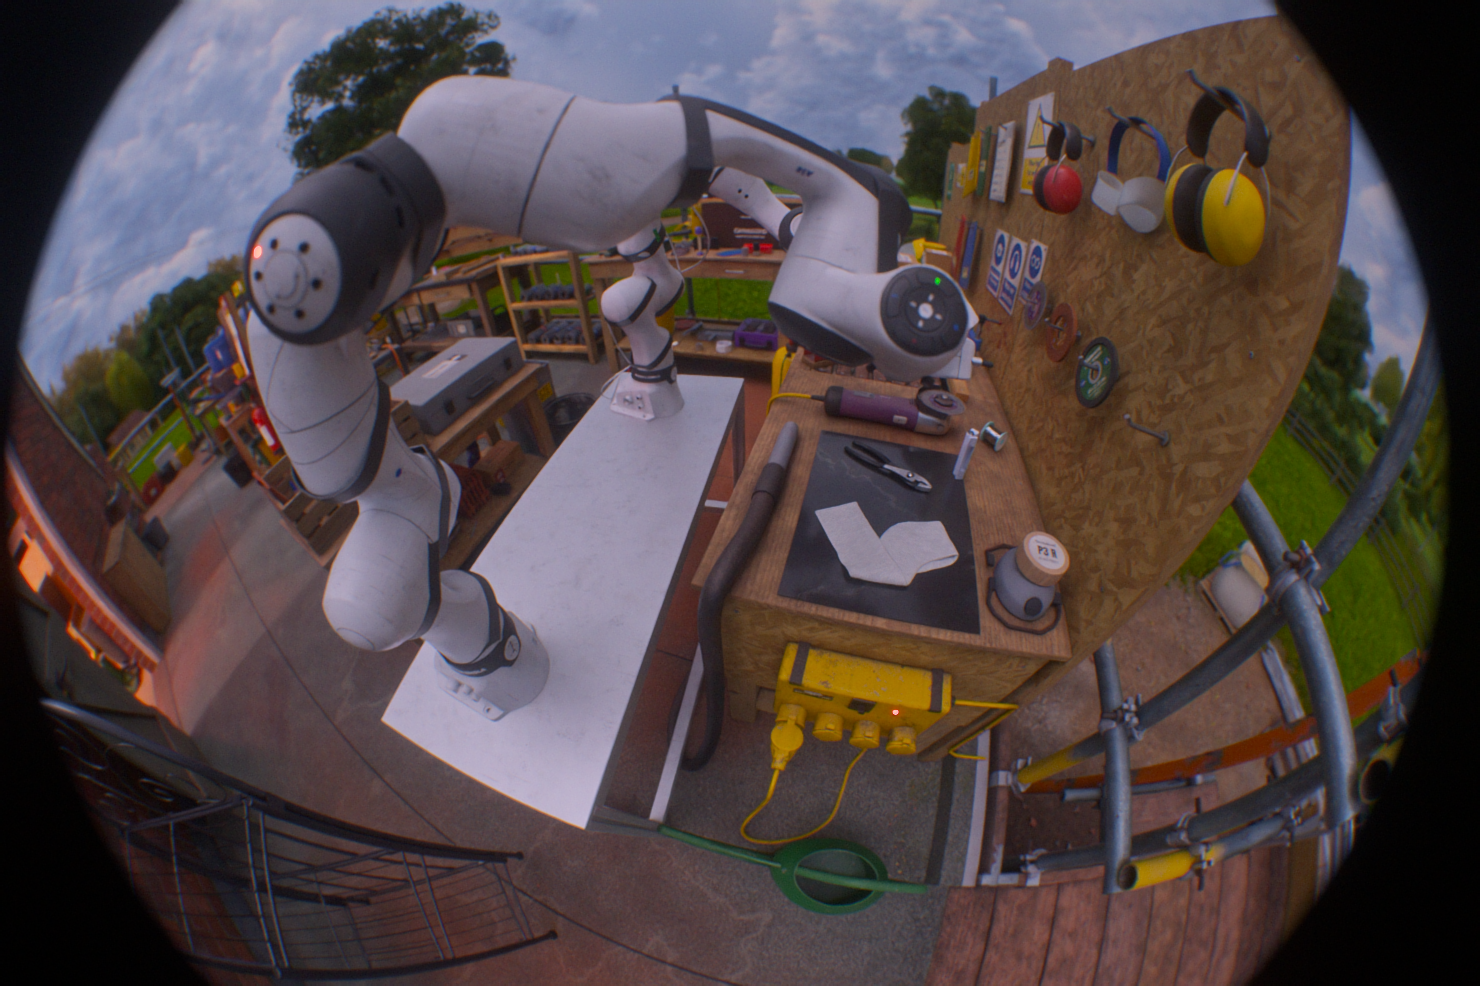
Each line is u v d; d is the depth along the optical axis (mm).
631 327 949
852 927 654
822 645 658
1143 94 231
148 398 17308
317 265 128
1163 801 627
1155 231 316
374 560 303
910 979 496
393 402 1149
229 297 1253
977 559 616
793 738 616
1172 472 319
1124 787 359
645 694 1225
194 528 1749
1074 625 481
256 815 559
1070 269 595
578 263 2569
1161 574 318
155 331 16385
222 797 437
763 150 250
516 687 534
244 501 2015
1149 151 274
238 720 826
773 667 775
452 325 3200
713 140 227
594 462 1005
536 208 203
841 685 604
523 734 515
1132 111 275
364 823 742
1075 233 556
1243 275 172
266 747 800
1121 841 294
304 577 1510
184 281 20568
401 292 220
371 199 137
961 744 799
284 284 120
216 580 1390
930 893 689
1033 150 680
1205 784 576
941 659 584
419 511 368
